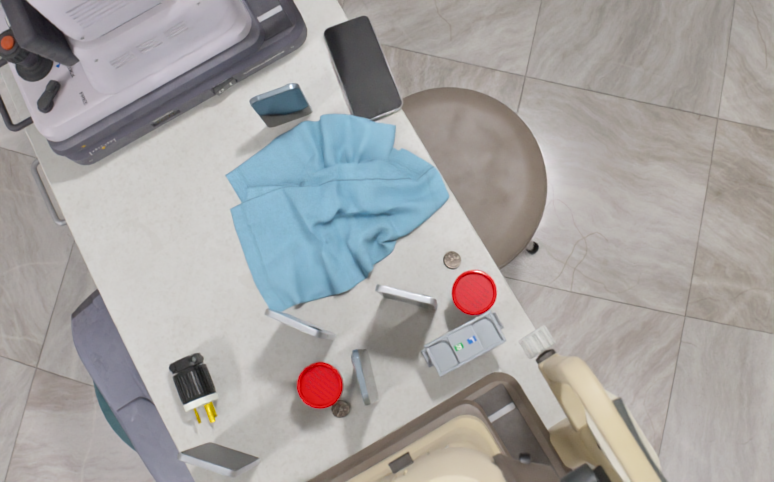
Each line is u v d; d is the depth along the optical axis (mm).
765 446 1976
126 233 1397
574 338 2062
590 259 2118
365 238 1367
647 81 2250
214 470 1133
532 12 2309
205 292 1368
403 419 1309
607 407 882
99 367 1541
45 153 1437
